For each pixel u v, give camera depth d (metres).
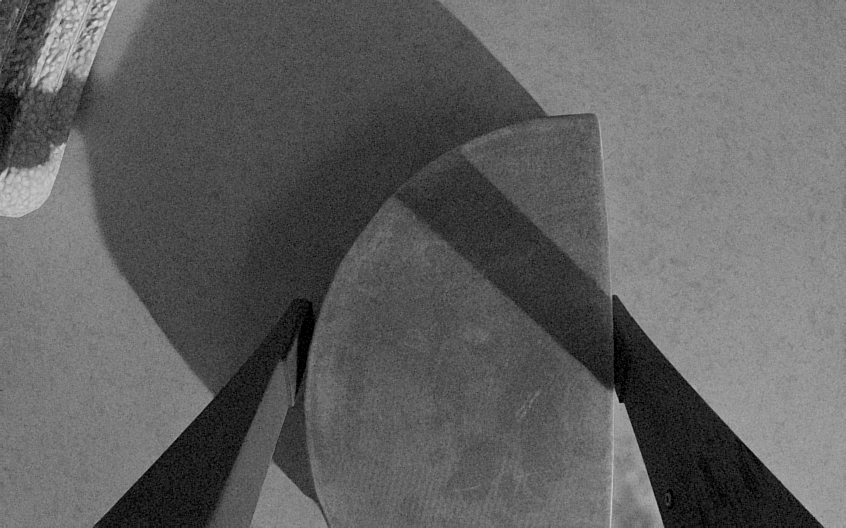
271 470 0.164
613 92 0.182
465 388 0.140
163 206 0.175
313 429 0.139
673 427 0.107
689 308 0.172
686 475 0.096
